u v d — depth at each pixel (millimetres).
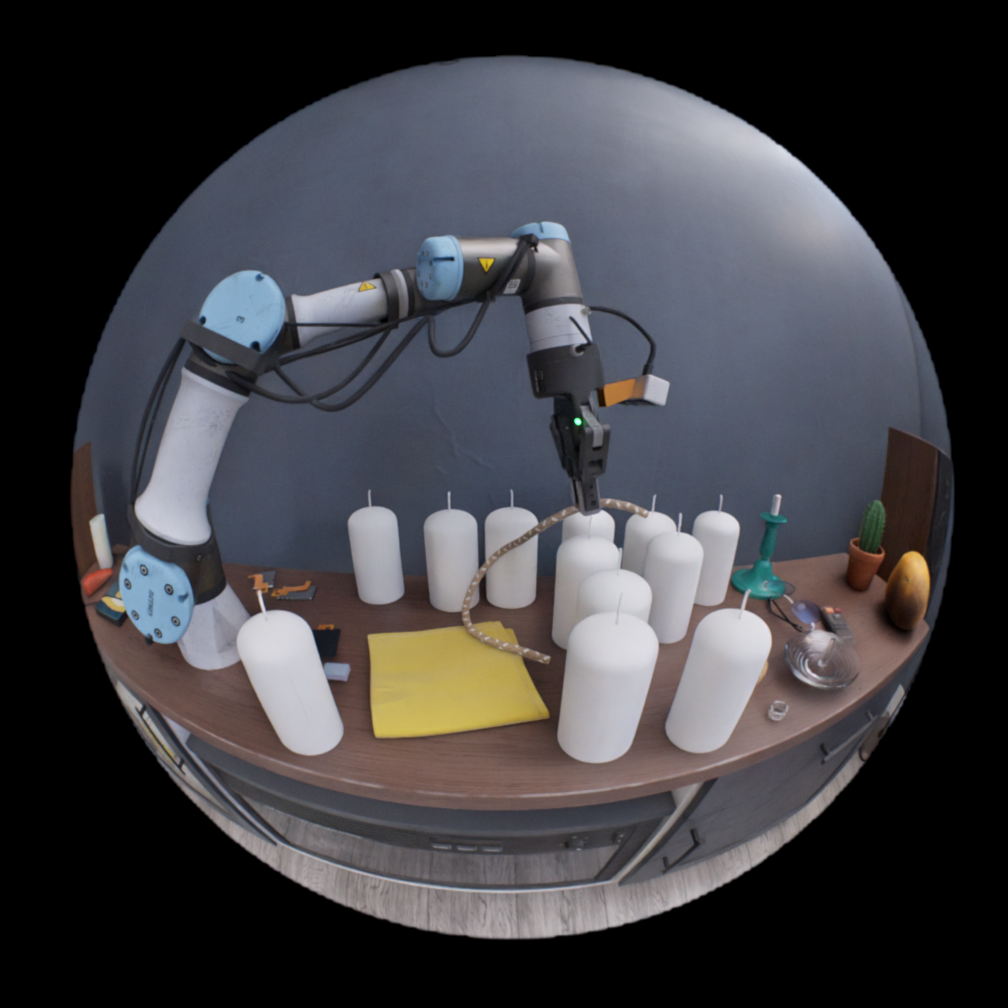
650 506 738
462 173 551
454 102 480
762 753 262
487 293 334
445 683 380
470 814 355
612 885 473
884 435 701
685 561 420
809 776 343
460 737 319
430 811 354
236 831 404
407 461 704
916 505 451
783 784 329
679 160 530
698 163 528
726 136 479
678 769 265
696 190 554
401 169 540
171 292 560
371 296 368
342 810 329
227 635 373
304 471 703
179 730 323
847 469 726
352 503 723
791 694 321
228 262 565
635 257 607
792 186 508
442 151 531
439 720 328
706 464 717
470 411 682
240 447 684
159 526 220
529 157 542
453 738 317
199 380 222
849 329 626
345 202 555
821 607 475
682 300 629
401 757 288
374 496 720
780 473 725
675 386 675
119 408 626
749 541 767
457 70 418
